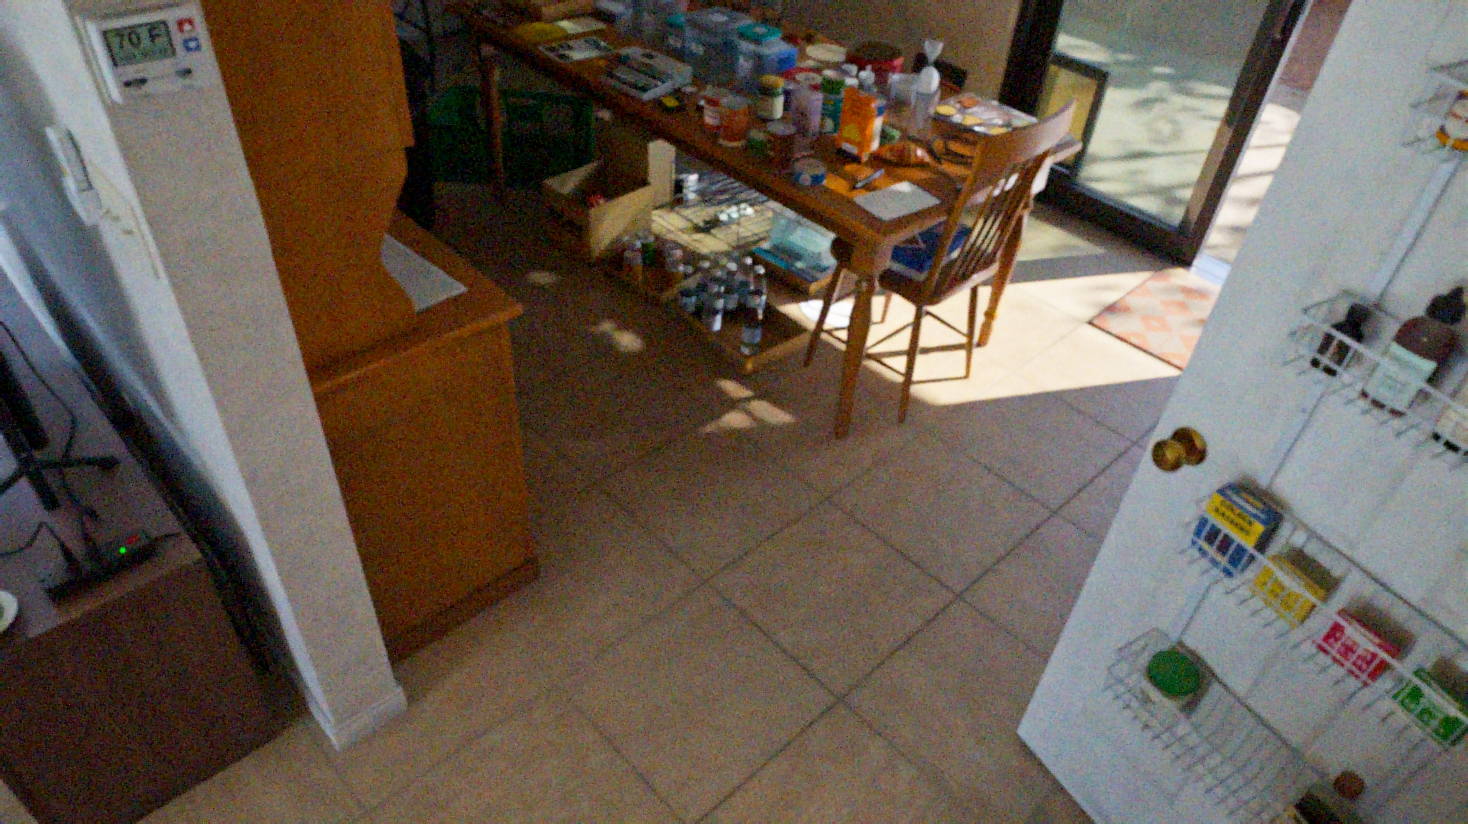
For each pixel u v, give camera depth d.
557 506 2.602
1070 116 2.539
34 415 1.654
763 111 2.760
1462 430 1.094
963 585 2.490
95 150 1.259
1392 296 1.196
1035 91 3.987
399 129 1.570
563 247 3.578
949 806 2.026
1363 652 1.290
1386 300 1.203
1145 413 3.089
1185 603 1.627
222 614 1.770
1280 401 1.368
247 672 1.886
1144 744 1.814
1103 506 2.749
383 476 1.888
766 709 2.172
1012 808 2.033
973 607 2.437
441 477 2.001
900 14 4.232
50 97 1.335
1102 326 3.446
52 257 2.133
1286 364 1.242
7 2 1.273
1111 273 3.743
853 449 2.860
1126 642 1.788
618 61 3.035
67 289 2.182
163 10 1.101
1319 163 1.222
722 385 3.048
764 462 2.791
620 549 2.502
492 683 2.175
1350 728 1.429
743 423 2.916
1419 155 1.124
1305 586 1.341
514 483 2.173
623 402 2.952
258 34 1.348
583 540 2.517
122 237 1.352
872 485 2.749
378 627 1.924
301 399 1.523
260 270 1.367
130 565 1.630
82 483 1.771
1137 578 1.702
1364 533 1.318
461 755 2.038
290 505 1.614
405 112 1.561
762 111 2.762
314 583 1.741
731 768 2.058
